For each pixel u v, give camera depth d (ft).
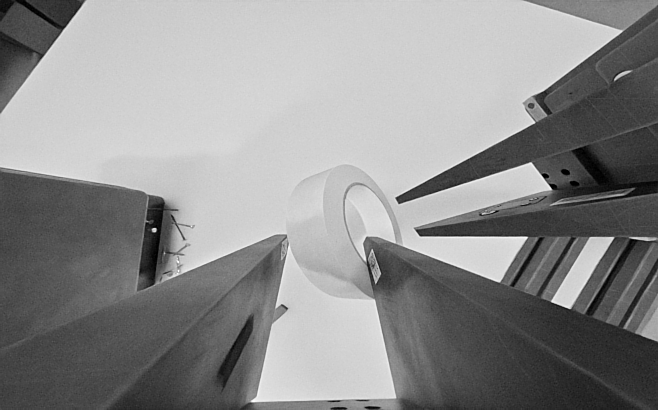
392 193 1.039
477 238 1.011
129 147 1.100
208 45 1.124
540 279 0.863
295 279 1.026
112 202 0.659
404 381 0.180
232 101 1.099
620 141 0.217
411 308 0.175
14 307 0.443
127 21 1.150
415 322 0.167
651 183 0.196
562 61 1.057
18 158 1.115
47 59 1.149
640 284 0.850
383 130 1.062
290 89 1.093
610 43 0.209
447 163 1.040
